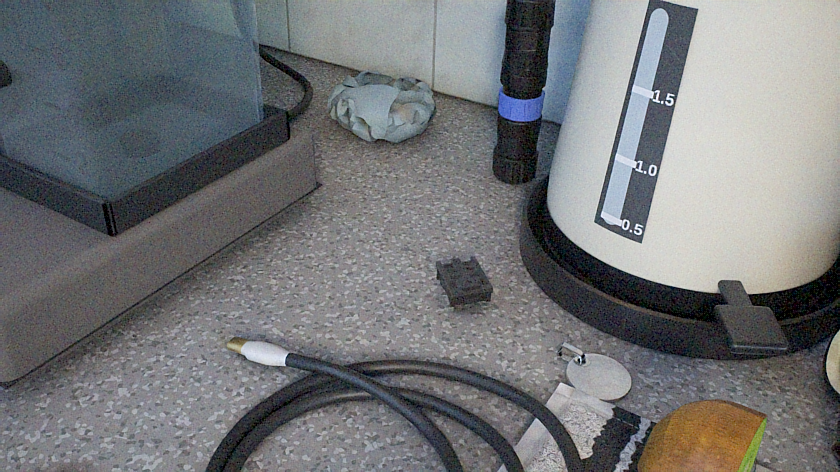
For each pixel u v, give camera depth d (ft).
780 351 1.135
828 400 1.237
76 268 1.212
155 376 1.246
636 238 1.285
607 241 1.325
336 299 1.419
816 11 1.085
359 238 1.585
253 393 1.220
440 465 1.112
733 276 1.262
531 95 1.677
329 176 1.792
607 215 1.309
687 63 1.152
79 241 1.256
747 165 1.181
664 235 1.261
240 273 1.477
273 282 1.457
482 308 1.407
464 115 2.080
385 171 1.818
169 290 1.429
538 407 1.161
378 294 1.434
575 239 1.388
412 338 1.336
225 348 1.304
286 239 1.575
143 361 1.274
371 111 1.887
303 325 1.357
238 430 1.129
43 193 1.320
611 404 1.198
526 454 1.114
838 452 1.116
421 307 1.406
